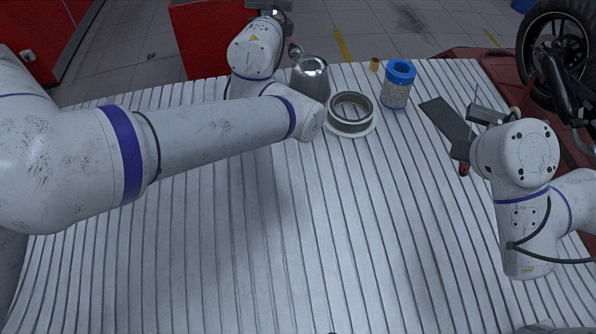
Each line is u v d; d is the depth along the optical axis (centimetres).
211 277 79.8
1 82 28.5
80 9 276.5
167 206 91.4
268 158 101.5
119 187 32.4
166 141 39.3
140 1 331.0
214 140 47.2
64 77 253.3
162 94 120.5
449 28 290.9
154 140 37.7
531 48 151.6
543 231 39.6
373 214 91.9
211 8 146.9
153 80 242.4
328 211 91.2
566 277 76.0
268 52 67.3
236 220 89.4
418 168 99.5
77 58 270.1
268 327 72.7
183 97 117.4
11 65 33.8
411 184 96.2
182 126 42.1
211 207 91.6
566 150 141.2
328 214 90.7
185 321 72.5
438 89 120.8
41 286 73.7
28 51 204.9
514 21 316.0
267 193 94.4
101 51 273.2
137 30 290.3
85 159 28.0
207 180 96.8
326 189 95.3
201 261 83.4
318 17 292.0
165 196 93.3
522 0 318.1
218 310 74.8
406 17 297.7
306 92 108.3
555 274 77.2
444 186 95.7
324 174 98.2
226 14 151.6
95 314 70.8
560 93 115.9
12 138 22.7
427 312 74.1
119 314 71.7
